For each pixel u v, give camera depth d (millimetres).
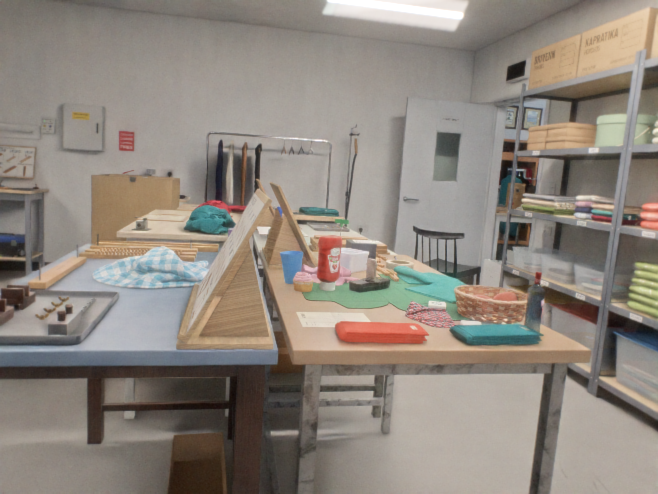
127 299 1345
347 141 5778
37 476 1971
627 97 3591
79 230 5393
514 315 1327
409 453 2314
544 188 4500
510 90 5118
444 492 2043
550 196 3697
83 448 2180
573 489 2122
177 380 2921
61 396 2634
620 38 3049
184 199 5100
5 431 2271
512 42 5116
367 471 2151
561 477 2204
